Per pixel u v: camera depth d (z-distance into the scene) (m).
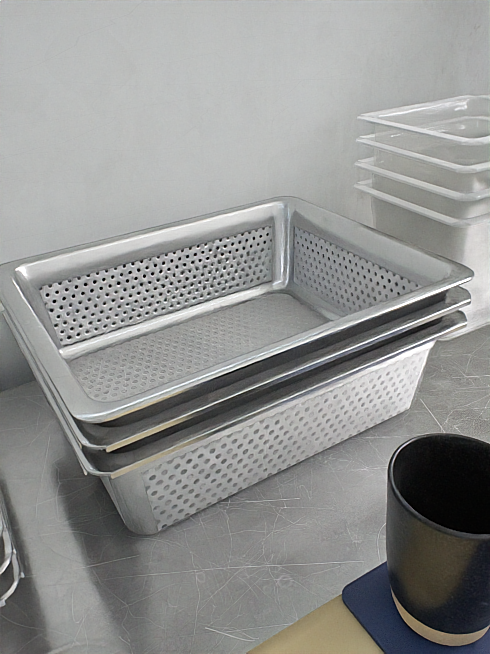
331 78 0.674
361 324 0.425
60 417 0.389
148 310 0.594
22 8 0.494
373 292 0.547
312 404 0.437
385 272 0.528
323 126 0.695
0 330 0.597
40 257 0.527
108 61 0.544
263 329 0.588
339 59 0.669
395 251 0.513
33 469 0.491
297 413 0.437
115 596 0.384
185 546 0.415
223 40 0.591
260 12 0.599
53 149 0.551
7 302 0.454
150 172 0.609
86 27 0.524
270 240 0.648
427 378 0.574
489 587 0.301
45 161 0.552
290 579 0.388
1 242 0.562
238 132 0.641
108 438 0.337
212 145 0.632
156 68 0.569
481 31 0.759
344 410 0.465
